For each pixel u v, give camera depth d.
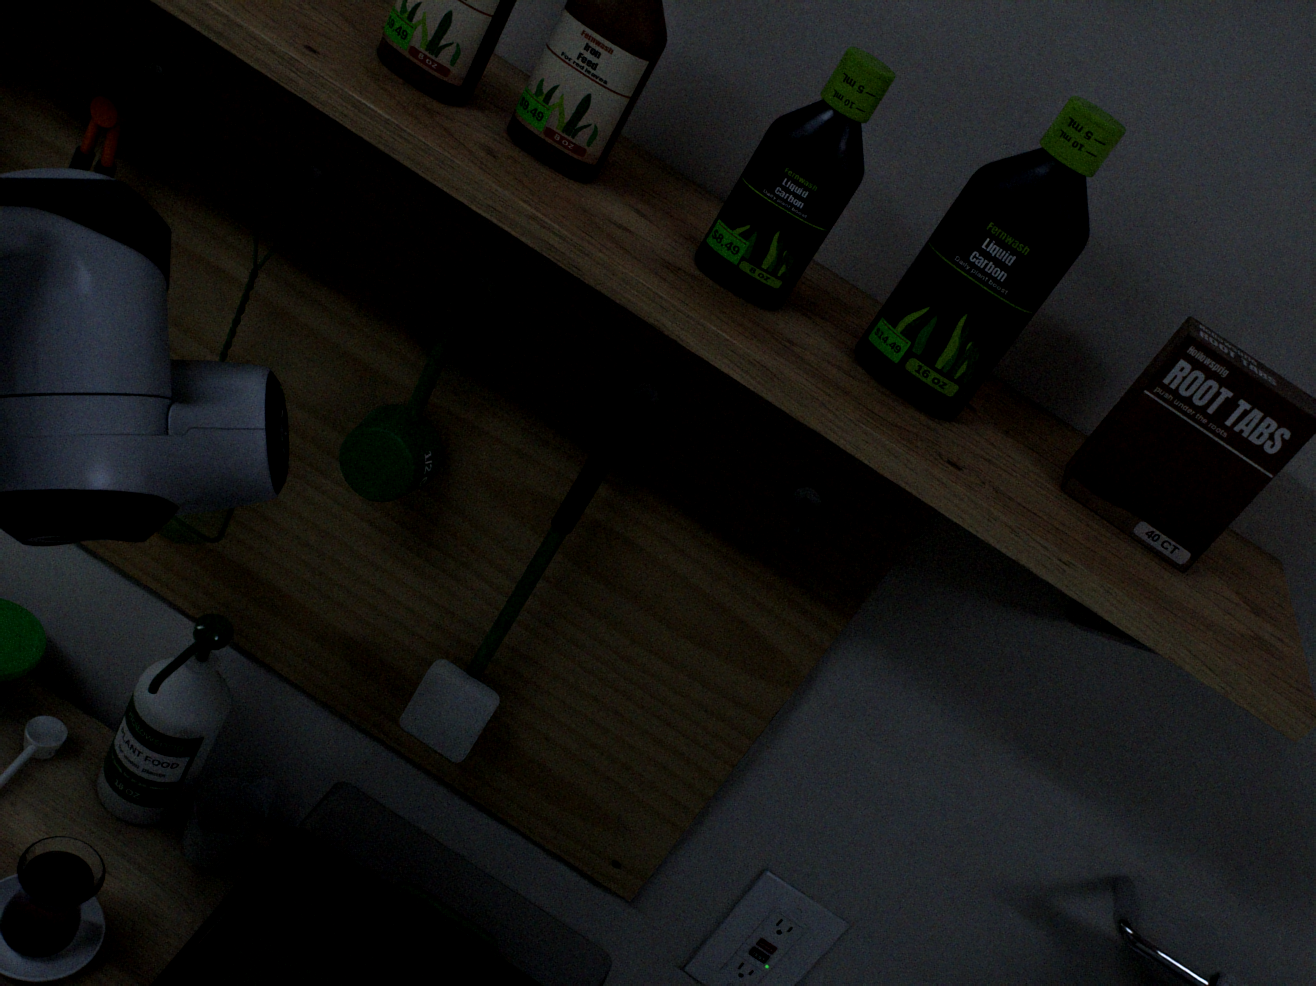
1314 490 0.913
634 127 0.941
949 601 1.023
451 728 1.109
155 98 1.018
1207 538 0.818
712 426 1.000
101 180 0.658
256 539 1.164
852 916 1.171
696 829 1.180
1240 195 0.851
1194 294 0.883
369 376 1.065
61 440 0.634
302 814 1.308
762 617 1.055
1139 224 0.875
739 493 1.017
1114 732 1.029
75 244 0.632
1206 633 0.779
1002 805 1.083
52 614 1.291
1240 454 0.793
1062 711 1.034
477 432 1.059
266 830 1.331
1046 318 0.916
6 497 0.636
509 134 0.836
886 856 1.135
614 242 0.793
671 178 0.925
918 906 1.147
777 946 1.201
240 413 0.720
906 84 0.879
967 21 0.854
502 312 1.010
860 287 0.943
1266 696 0.767
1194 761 1.020
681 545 1.049
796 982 1.214
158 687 1.089
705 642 1.079
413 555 1.124
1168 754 1.024
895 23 0.866
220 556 1.183
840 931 1.176
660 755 1.138
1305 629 0.954
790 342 0.807
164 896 1.194
